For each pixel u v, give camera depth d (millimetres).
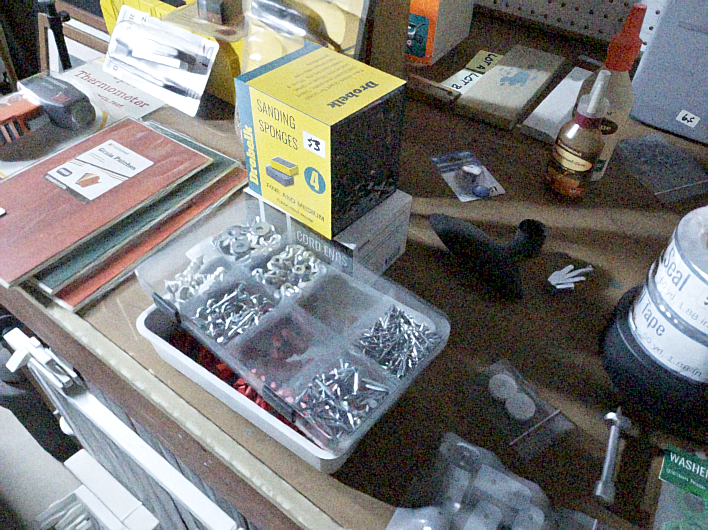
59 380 720
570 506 424
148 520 889
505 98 821
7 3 2308
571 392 495
